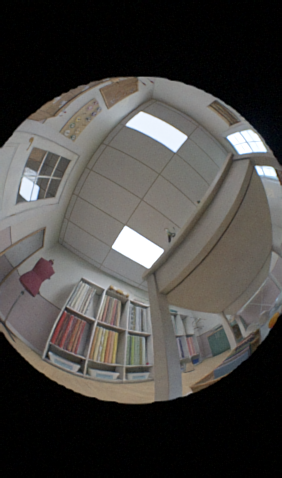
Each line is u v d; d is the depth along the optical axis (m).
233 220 0.271
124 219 1.997
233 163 0.263
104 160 1.529
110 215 1.964
